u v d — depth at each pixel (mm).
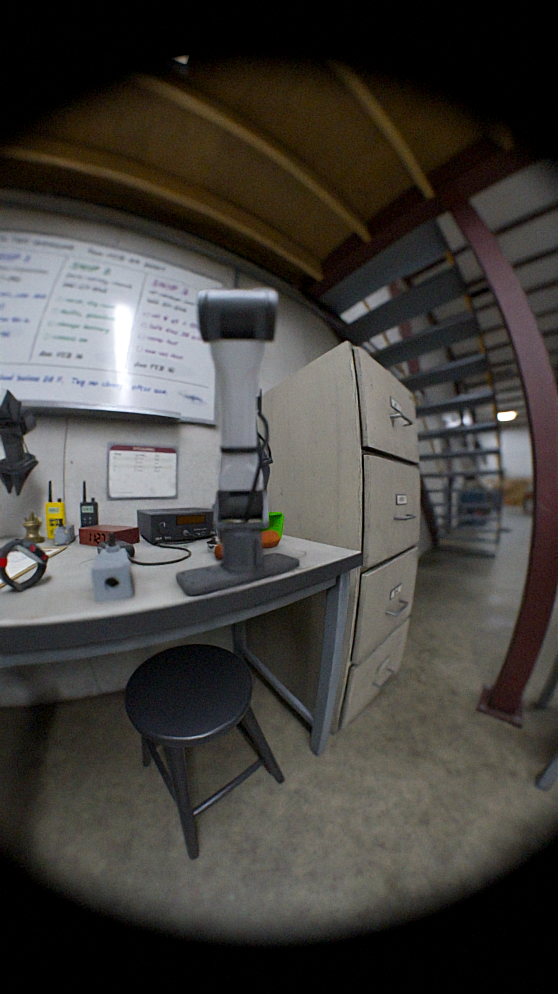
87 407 584
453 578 1728
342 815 267
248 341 211
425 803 241
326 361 575
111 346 654
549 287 2423
